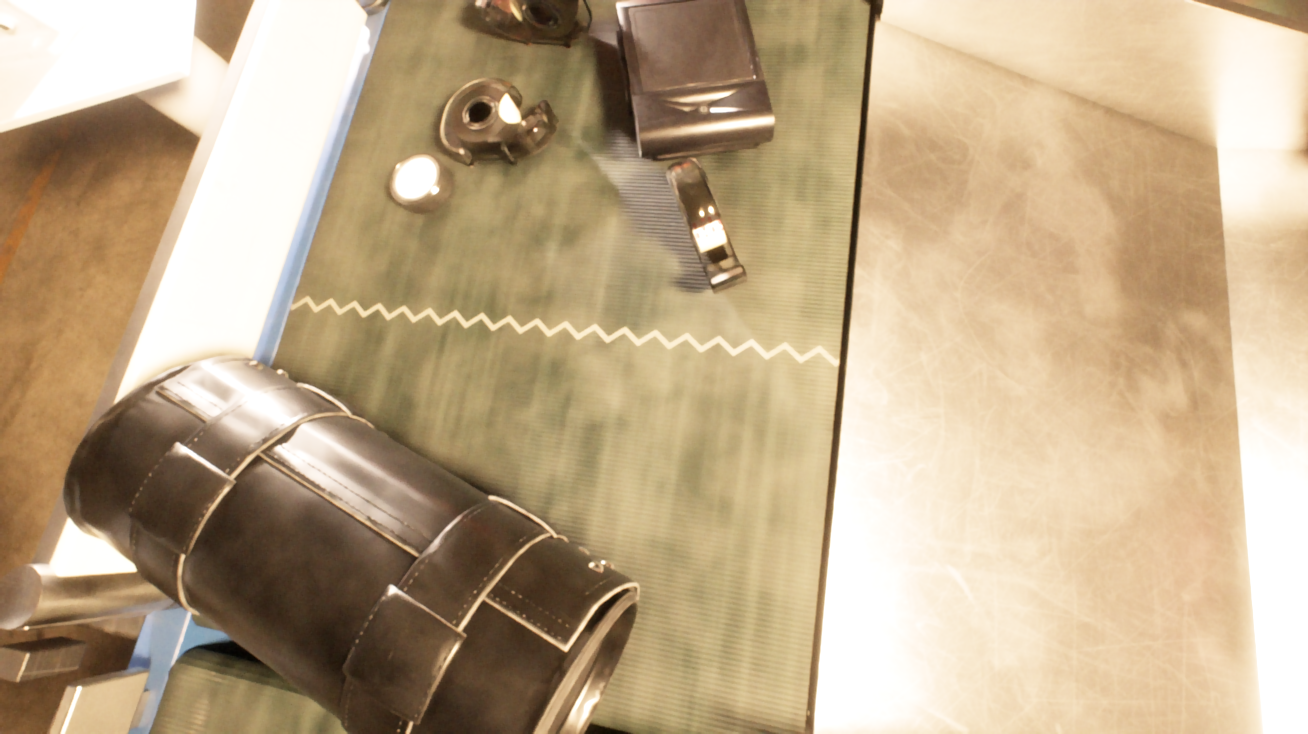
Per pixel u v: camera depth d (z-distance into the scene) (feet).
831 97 1.679
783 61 1.739
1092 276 1.769
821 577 1.631
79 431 5.104
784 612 1.353
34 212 5.910
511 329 1.667
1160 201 1.908
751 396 1.497
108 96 2.345
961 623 1.439
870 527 1.426
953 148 1.725
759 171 1.658
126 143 5.941
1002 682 1.437
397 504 1.149
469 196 1.812
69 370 5.301
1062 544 1.558
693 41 1.655
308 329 1.790
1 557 4.905
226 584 1.098
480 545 1.100
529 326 1.659
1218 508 1.720
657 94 1.600
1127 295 1.791
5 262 5.794
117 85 2.321
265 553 1.089
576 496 1.509
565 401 1.582
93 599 1.410
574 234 1.711
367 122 1.966
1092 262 1.780
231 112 1.643
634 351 1.584
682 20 1.676
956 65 1.792
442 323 1.712
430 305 1.735
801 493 1.414
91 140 6.041
